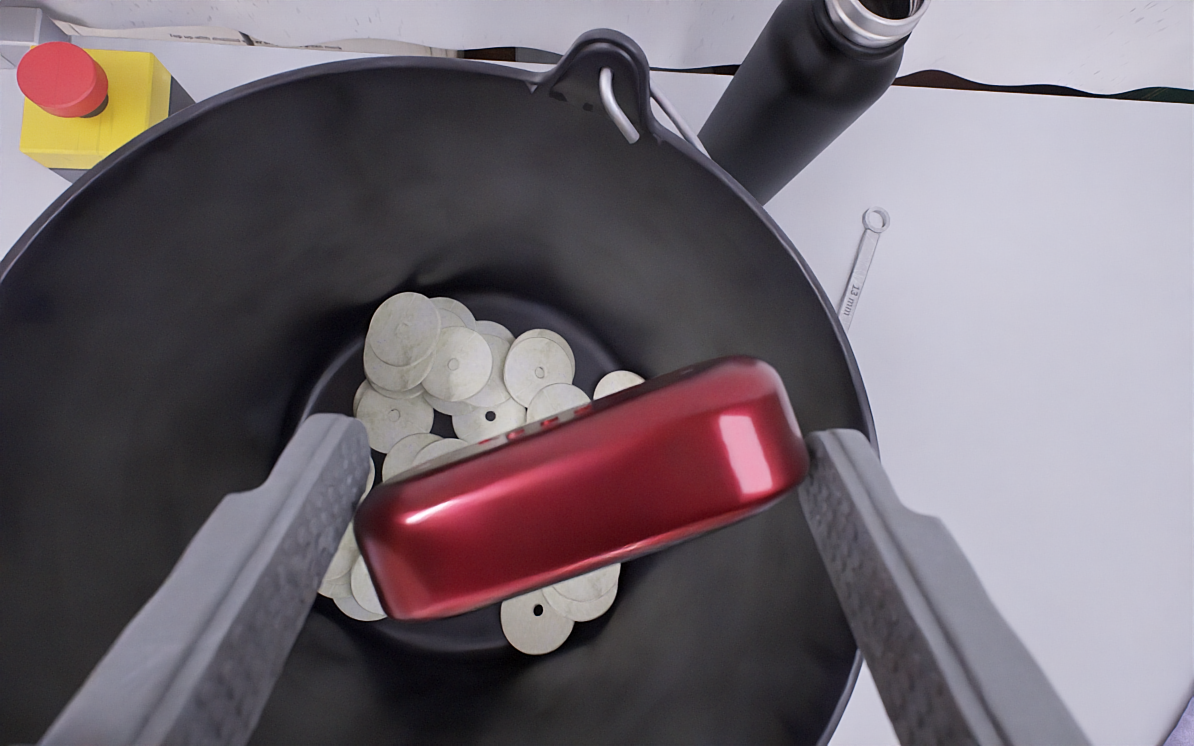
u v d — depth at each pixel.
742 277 0.257
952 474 0.453
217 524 0.100
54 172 0.371
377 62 0.215
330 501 0.117
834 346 0.226
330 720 0.287
